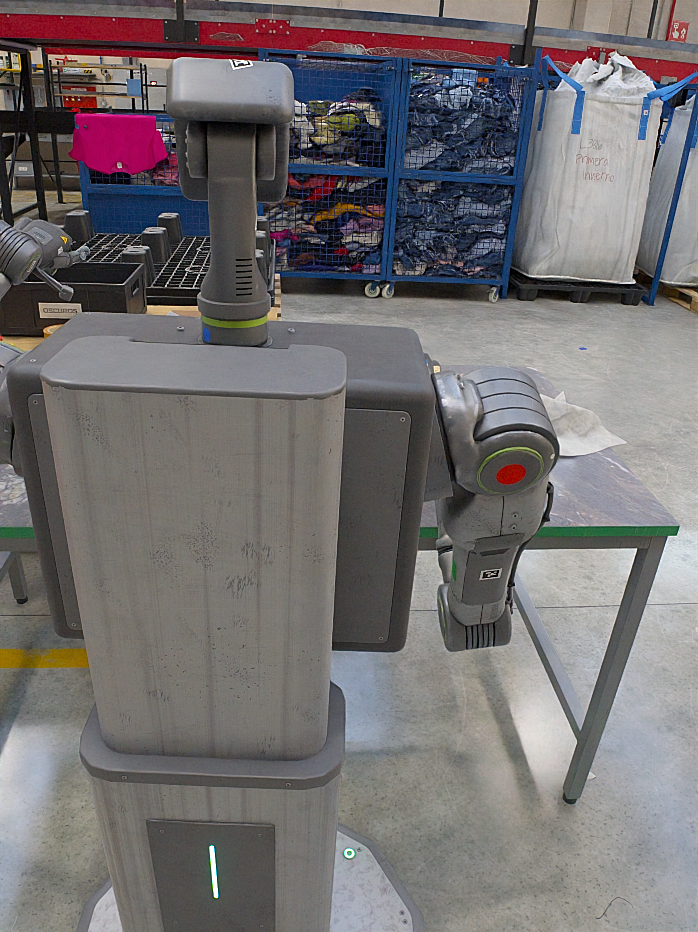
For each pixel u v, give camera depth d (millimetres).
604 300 6188
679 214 5939
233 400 443
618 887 1448
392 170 5243
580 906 1409
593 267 5888
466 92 5059
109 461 463
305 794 601
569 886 1447
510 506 741
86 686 1870
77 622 677
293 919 695
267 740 590
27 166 10416
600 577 2456
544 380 1885
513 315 5523
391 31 5943
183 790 597
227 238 575
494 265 5710
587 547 1266
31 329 2085
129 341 514
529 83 5049
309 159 5178
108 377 446
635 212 5723
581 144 5435
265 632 533
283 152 611
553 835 1555
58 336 633
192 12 5729
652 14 9159
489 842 1533
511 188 5411
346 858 1218
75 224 3282
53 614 676
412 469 602
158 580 509
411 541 639
